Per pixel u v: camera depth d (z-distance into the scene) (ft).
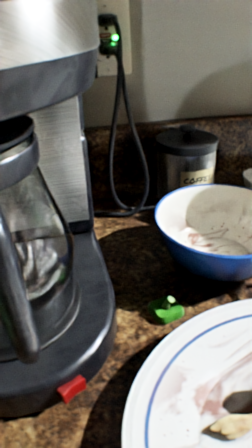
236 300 1.183
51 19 0.483
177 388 0.866
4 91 0.481
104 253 1.459
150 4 1.586
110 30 1.606
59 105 1.072
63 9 0.497
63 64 0.538
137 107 1.848
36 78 0.506
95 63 0.667
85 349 0.879
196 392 0.867
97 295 1.049
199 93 1.862
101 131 1.808
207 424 0.795
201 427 0.790
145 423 0.770
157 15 1.619
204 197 1.492
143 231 1.581
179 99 1.862
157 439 0.741
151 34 1.664
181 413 0.812
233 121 1.898
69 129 1.117
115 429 0.819
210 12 1.645
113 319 0.989
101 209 1.768
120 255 1.442
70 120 1.103
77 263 1.185
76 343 0.897
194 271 1.199
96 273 1.136
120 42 1.333
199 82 1.831
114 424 0.831
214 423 0.777
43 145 1.125
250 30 1.720
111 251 1.469
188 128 1.624
